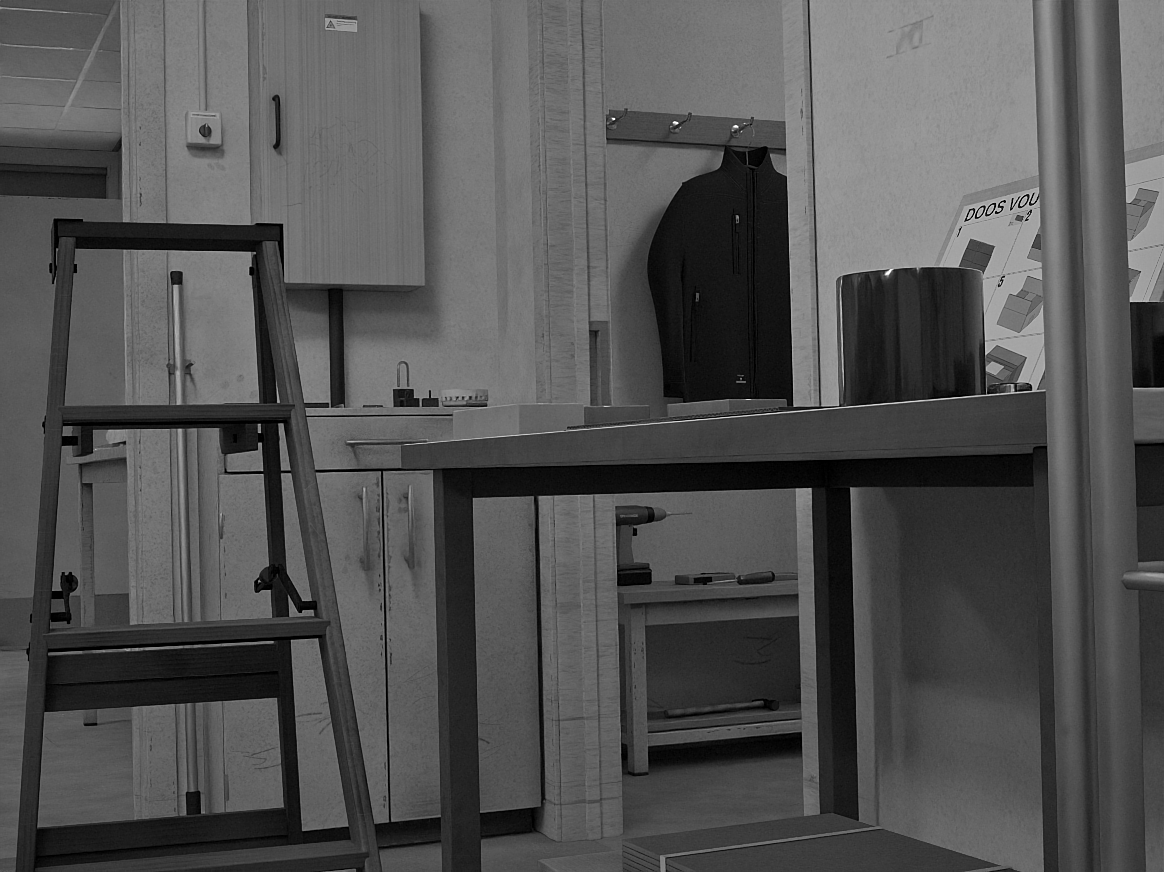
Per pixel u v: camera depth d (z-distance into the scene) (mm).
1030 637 2030
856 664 2397
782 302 4619
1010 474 1926
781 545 4713
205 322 3521
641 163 4584
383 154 3559
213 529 3325
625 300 4553
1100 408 826
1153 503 1006
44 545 2089
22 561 7712
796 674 4719
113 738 4968
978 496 2124
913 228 2250
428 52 3728
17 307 7738
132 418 2179
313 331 3609
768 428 1253
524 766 3487
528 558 3504
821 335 2475
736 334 4562
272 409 2238
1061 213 856
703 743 4588
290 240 3476
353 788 2113
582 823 3457
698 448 1361
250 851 2106
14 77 7918
